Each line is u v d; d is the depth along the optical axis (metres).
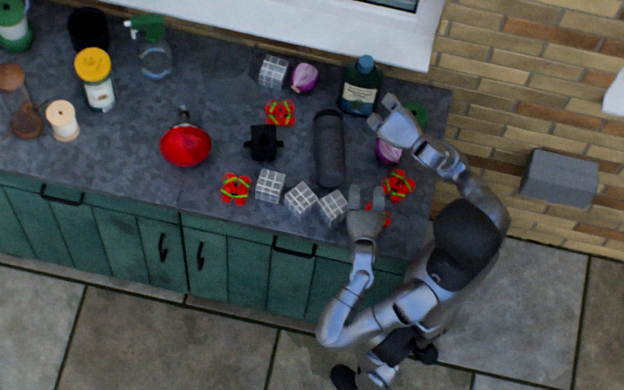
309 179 2.909
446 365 3.668
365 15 2.880
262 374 3.617
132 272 3.517
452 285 2.567
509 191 3.521
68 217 3.173
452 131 3.241
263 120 2.960
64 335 3.622
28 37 2.954
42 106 2.936
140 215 3.035
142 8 2.907
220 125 2.947
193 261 3.293
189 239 3.126
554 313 3.748
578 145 3.157
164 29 2.796
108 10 3.030
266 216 2.867
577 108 2.975
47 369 3.581
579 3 2.554
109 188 2.868
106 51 2.942
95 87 2.806
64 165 2.882
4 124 2.912
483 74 2.920
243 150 2.926
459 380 3.649
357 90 2.850
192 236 3.099
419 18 2.841
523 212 3.640
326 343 2.618
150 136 2.924
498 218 2.633
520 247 3.822
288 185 2.900
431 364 3.655
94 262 3.506
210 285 3.469
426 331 2.909
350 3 2.869
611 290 3.787
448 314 2.670
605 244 3.733
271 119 2.950
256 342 3.652
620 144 3.101
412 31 2.902
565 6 2.575
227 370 3.614
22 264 3.695
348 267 3.060
